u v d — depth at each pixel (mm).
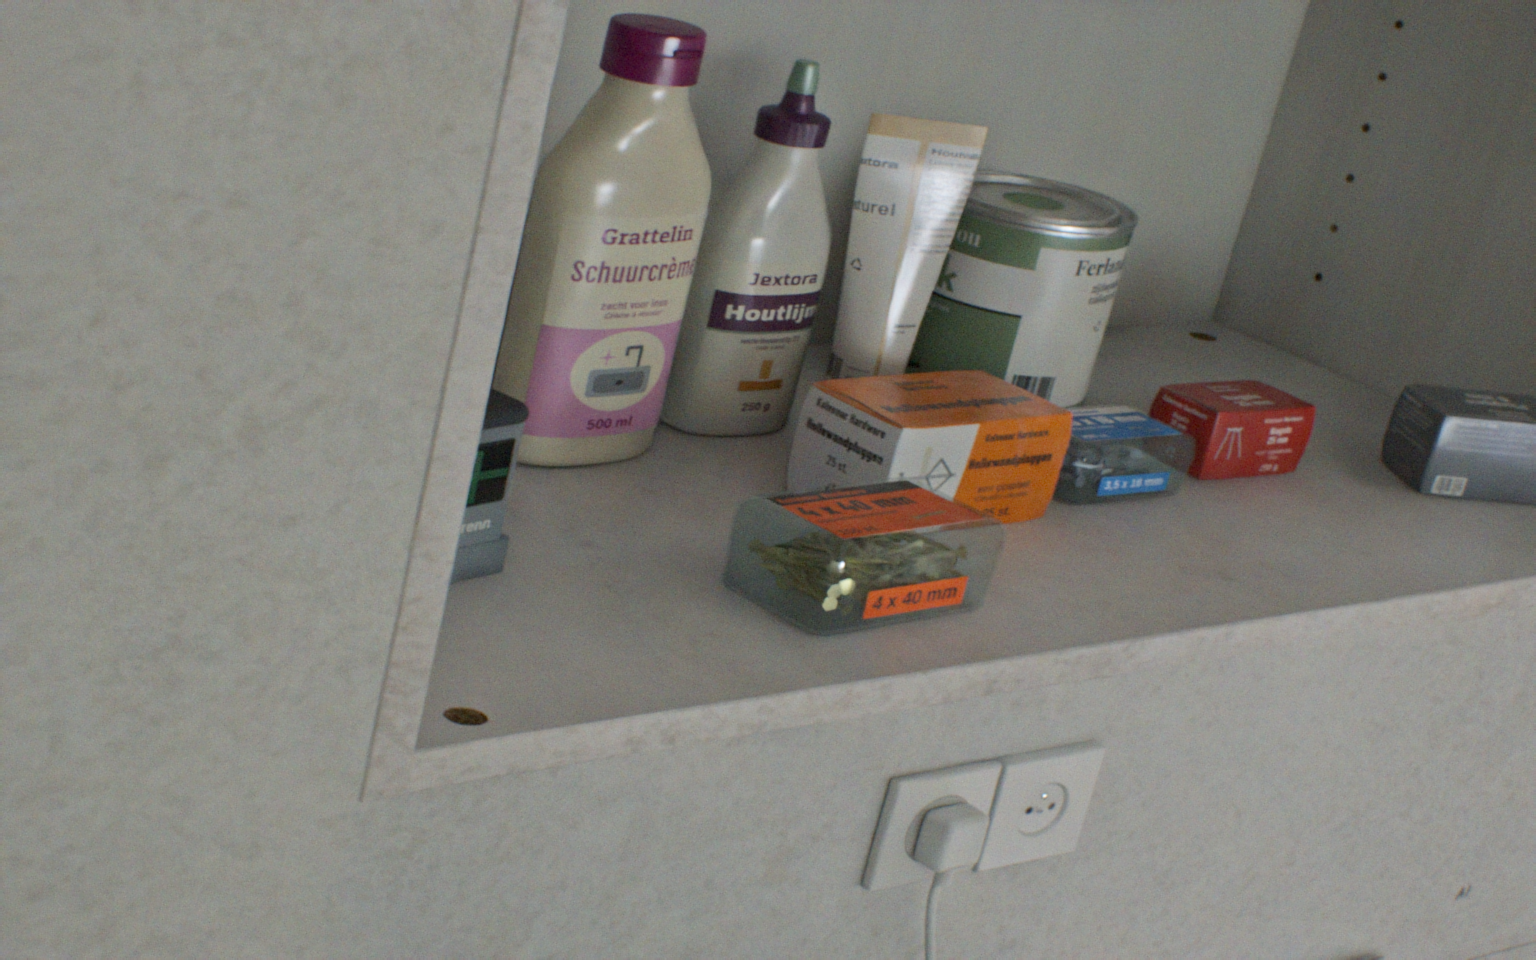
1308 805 2124
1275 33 1699
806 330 1421
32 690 889
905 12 1525
